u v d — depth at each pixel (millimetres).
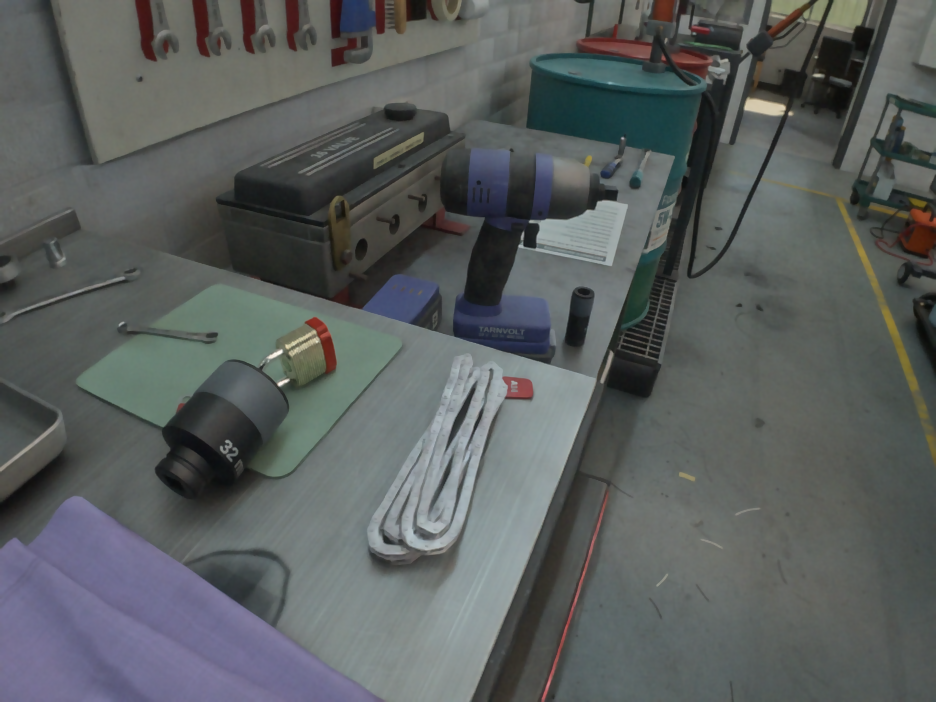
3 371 390
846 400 2058
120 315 457
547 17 2097
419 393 399
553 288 851
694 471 1742
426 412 384
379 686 238
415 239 961
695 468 1753
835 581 1422
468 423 343
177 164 746
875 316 2595
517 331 621
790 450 1831
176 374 397
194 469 291
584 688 1197
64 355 410
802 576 1437
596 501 414
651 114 1561
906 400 2074
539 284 859
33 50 513
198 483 292
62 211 566
